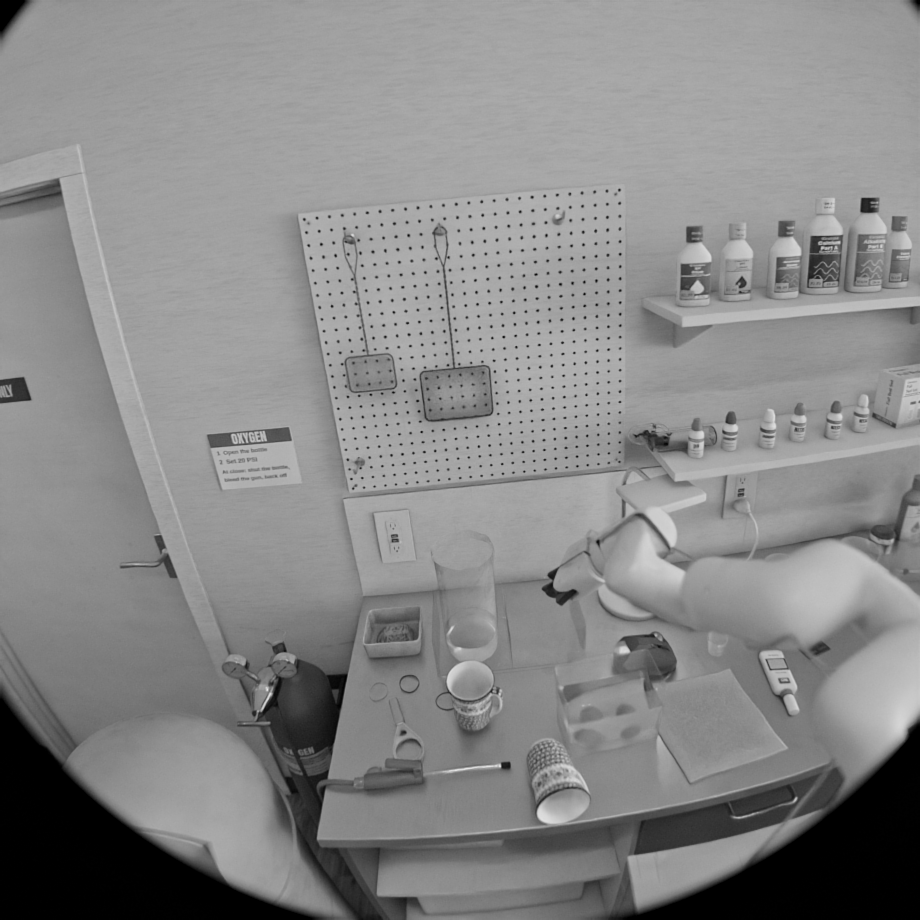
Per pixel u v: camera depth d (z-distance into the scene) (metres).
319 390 1.105
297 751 1.138
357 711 0.950
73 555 1.309
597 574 0.799
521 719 0.909
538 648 1.071
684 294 0.937
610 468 1.196
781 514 1.254
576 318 1.061
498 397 1.109
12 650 1.432
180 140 0.935
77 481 1.237
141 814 0.608
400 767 0.793
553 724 0.891
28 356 1.129
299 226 0.998
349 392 1.091
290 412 1.118
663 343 1.105
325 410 1.120
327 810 0.757
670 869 0.635
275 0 0.867
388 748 0.870
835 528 1.281
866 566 0.444
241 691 1.366
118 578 1.337
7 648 1.410
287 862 0.756
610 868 0.903
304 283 1.033
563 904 1.078
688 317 0.880
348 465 1.144
